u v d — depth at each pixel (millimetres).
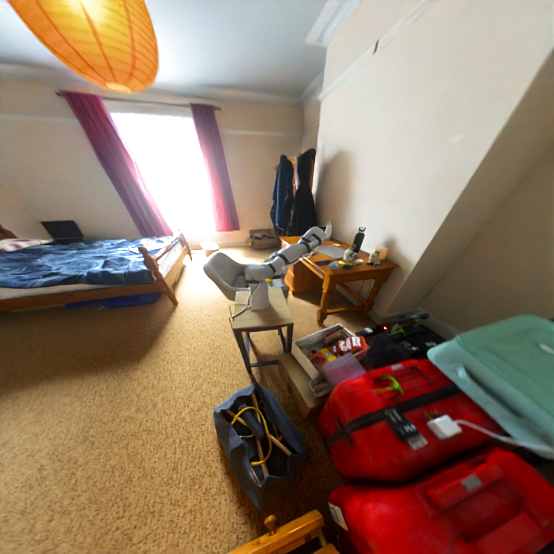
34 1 711
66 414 973
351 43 1276
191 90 2229
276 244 3958
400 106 1055
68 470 778
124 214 2978
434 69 872
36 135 2204
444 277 1352
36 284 1434
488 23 690
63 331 1550
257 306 931
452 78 818
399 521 338
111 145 2326
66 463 798
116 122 2265
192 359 1283
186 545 611
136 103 2238
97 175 2581
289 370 925
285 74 1976
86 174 2545
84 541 620
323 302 1373
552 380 406
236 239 3781
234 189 3151
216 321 1652
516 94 664
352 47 1276
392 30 986
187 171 2801
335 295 2041
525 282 976
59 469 781
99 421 942
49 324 1633
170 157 2613
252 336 1480
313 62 1793
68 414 973
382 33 1064
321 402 787
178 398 1043
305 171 1839
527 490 368
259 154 2909
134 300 1872
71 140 2302
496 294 1097
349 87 1374
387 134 1166
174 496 709
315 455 815
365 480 551
